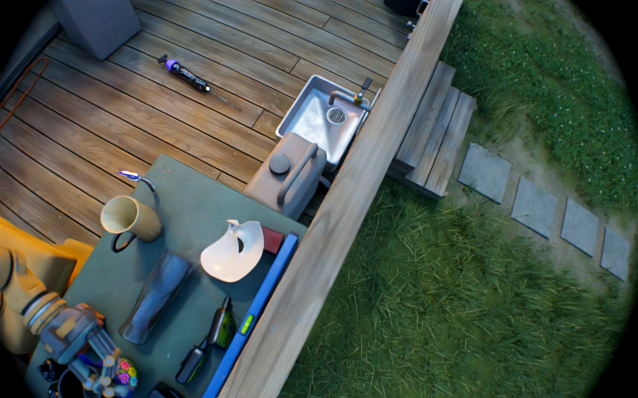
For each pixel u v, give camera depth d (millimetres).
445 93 2043
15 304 316
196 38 1753
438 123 2160
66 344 321
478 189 2211
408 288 1911
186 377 560
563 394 1853
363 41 1878
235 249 673
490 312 1924
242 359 494
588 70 2808
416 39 742
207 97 1641
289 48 1797
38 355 580
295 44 1811
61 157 1456
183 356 624
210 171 1521
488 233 2049
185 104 1616
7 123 1472
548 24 2955
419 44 738
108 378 349
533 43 2802
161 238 690
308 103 1544
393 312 1865
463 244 1985
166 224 700
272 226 726
